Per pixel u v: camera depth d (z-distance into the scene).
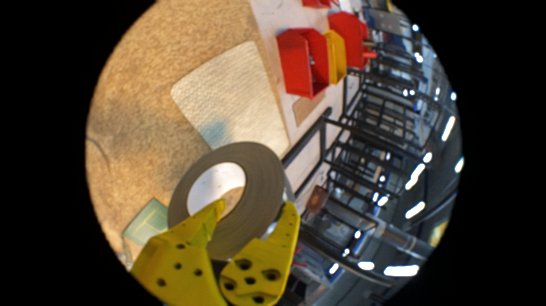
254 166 0.139
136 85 0.101
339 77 0.396
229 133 0.239
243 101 0.234
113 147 0.097
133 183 0.133
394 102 0.740
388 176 6.444
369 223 1.579
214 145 0.225
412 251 0.945
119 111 0.093
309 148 0.570
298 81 0.289
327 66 0.302
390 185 8.169
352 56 0.386
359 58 0.372
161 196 0.179
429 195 4.354
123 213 0.118
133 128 0.118
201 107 0.183
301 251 7.302
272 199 0.105
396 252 4.864
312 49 0.294
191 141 0.196
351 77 0.688
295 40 0.220
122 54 0.060
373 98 1.855
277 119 0.319
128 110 0.104
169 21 0.087
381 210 7.324
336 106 0.639
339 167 0.665
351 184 3.439
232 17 0.146
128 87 0.092
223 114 0.216
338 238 7.210
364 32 0.349
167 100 0.144
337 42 0.330
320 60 0.303
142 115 0.123
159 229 0.181
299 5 0.229
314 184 0.847
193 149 0.203
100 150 0.076
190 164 0.208
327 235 7.566
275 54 0.263
